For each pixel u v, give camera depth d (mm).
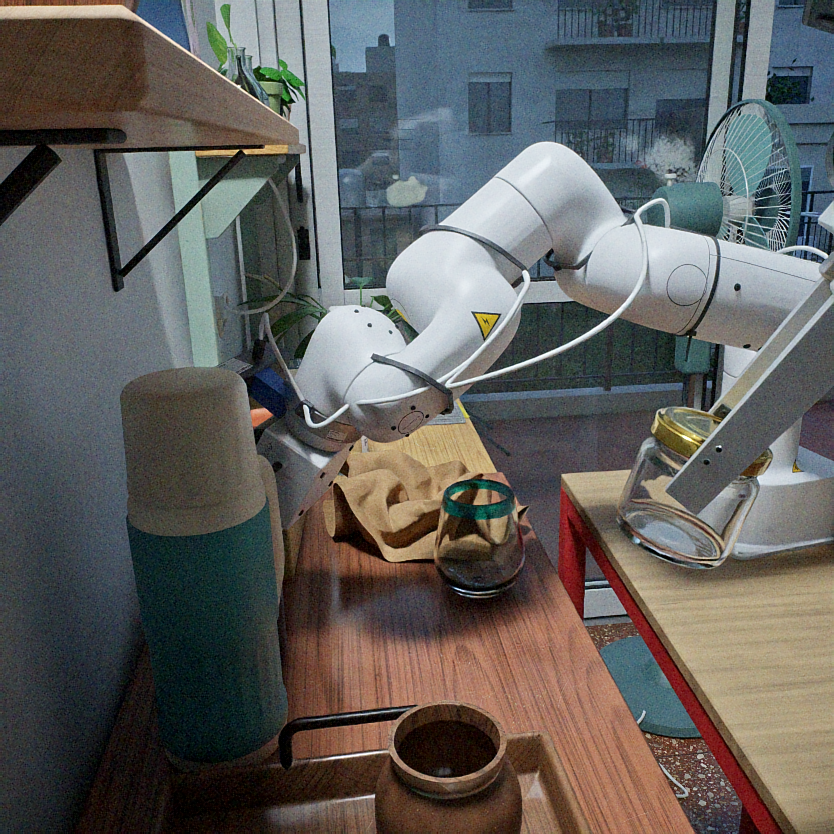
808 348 313
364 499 916
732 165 1616
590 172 685
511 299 653
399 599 824
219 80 251
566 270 722
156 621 556
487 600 817
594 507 941
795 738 570
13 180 240
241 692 577
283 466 683
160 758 615
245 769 547
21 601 529
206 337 1088
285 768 549
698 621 712
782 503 811
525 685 687
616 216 701
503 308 646
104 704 686
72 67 146
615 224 692
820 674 637
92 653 663
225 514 536
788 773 538
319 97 1758
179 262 1123
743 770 567
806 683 627
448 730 509
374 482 925
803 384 318
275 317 1860
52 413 604
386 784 468
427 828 443
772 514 814
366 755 557
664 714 1829
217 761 584
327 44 1727
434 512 918
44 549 573
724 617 717
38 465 571
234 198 1042
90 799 578
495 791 455
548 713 652
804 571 789
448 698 673
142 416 514
